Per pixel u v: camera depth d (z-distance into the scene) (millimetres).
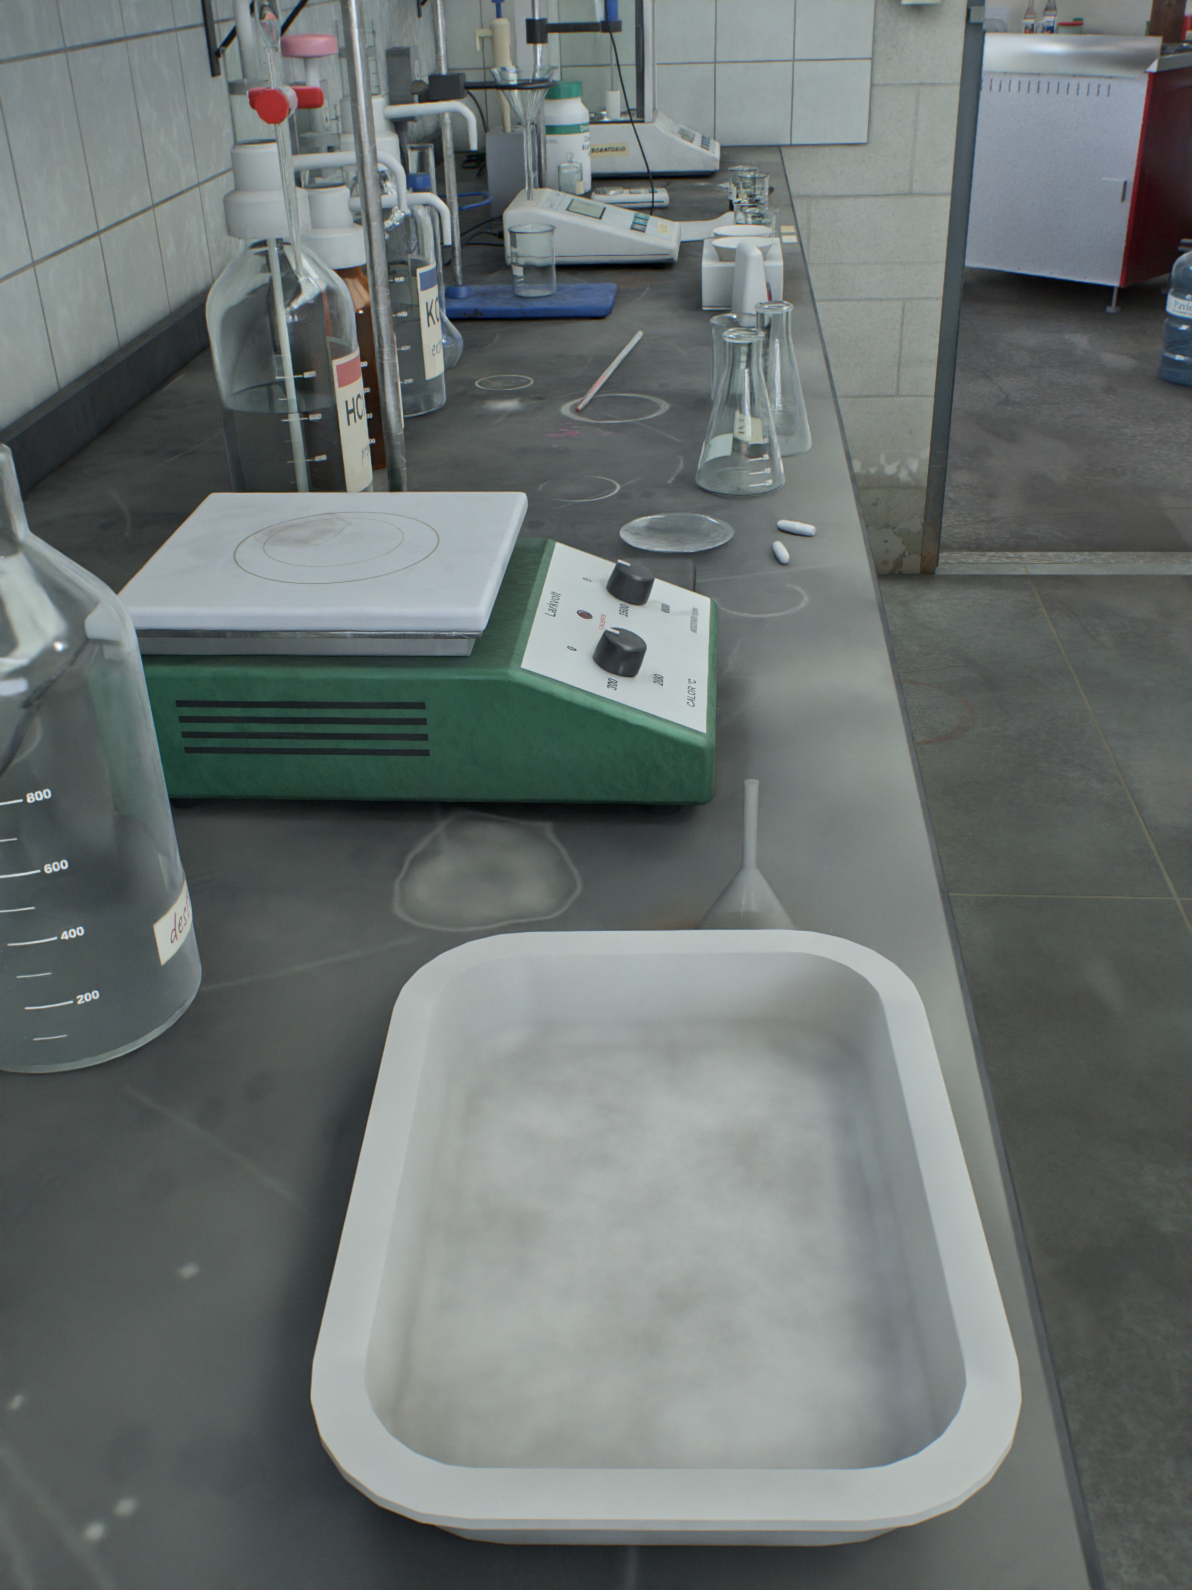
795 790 757
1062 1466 422
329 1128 551
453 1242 496
